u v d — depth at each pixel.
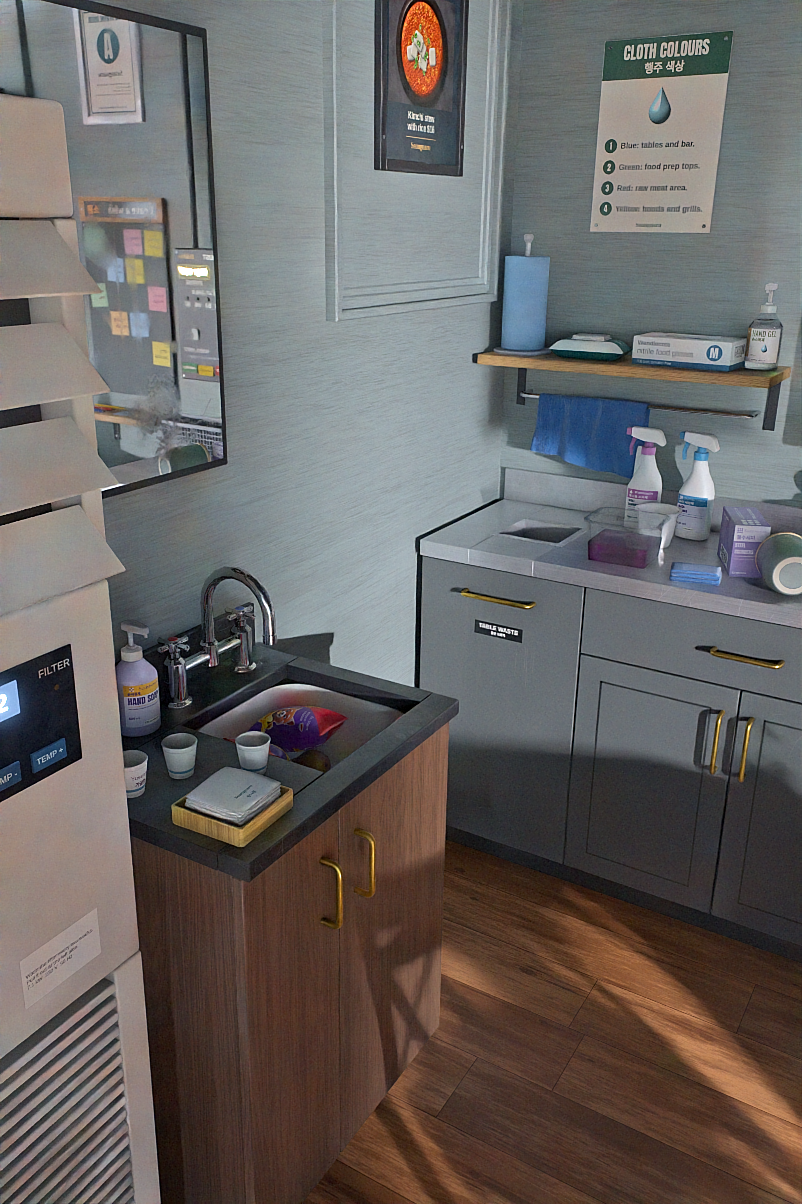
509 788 2.659
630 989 2.368
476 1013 2.289
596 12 2.472
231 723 1.863
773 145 2.359
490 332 2.738
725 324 2.521
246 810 1.418
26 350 1.047
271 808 1.451
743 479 2.606
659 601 2.298
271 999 1.520
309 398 2.100
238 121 1.775
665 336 2.468
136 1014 1.437
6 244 1.006
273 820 1.462
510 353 2.634
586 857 2.597
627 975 2.412
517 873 2.778
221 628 1.970
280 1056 1.575
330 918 1.628
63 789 1.234
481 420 2.792
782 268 2.421
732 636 2.233
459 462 2.728
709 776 2.357
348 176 2.072
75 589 1.196
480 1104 2.058
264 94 1.818
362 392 2.264
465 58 2.334
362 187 2.120
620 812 2.507
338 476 2.245
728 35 2.337
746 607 2.189
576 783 2.549
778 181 2.374
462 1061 2.160
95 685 1.246
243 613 1.916
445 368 2.565
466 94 2.402
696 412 2.537
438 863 1.952
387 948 1.829
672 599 2.269
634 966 2.441
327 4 1.900
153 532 1.784
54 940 1.271
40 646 1.161
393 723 1.759
